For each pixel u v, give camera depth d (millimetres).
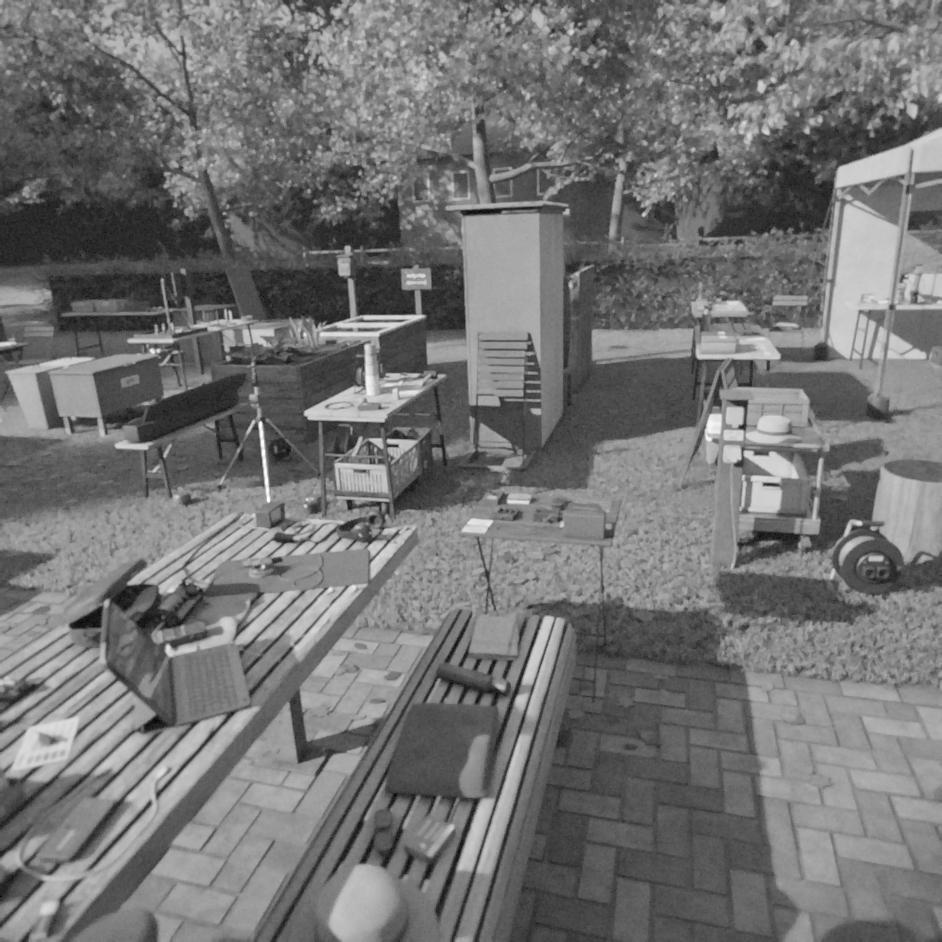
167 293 14870
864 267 8964
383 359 5354
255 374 5106
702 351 5884
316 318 14175
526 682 2263
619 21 23662
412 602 3693
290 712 2528
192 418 5512
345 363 7210
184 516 4970
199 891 2116
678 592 3701
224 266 14227
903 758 2518
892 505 3910
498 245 5571
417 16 15807
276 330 10080
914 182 8507
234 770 2597
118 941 1024
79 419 7772
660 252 11911
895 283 6269
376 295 13703
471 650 2404
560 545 4300
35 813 1401
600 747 2634
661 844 2212
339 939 1365
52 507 5219
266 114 28153
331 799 2441
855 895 2022
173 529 4763
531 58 16823
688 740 2653
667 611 3496
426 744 1949
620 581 3800
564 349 7165
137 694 1573
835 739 2621
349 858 1652
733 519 3759
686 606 3534
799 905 1998
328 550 2536
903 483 3837
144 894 2117
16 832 1357
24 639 3515
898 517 3892
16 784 1422
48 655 1940
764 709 2797
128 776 1488
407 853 1657
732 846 2194
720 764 2530
